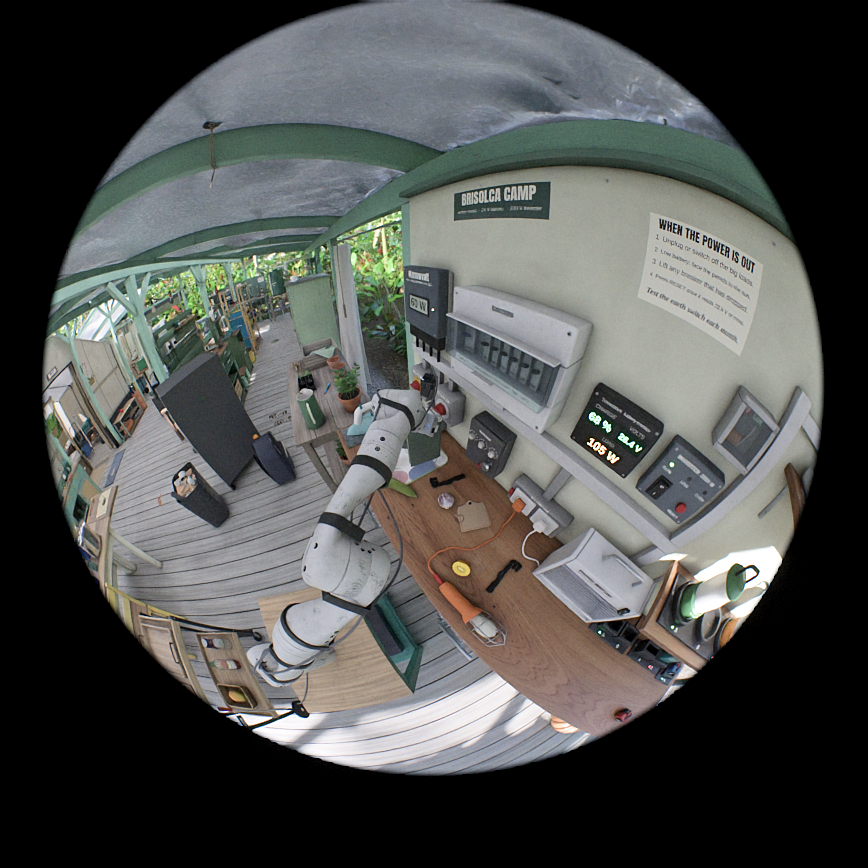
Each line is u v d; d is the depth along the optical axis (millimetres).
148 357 857
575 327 298
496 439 601
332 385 1454
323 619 170
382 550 244
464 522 640
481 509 676
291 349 3835
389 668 264
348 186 986
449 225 537
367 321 5427
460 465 840
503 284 477
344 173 765
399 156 522
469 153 373
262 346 4077
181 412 910
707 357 157
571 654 210
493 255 465
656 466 246
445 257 608
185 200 347
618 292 268
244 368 2807
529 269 403
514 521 634
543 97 152
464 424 843
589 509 432
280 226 1557
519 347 373
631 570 228
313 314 2347
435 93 214
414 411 423
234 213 896
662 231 154
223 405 1311
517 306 378
